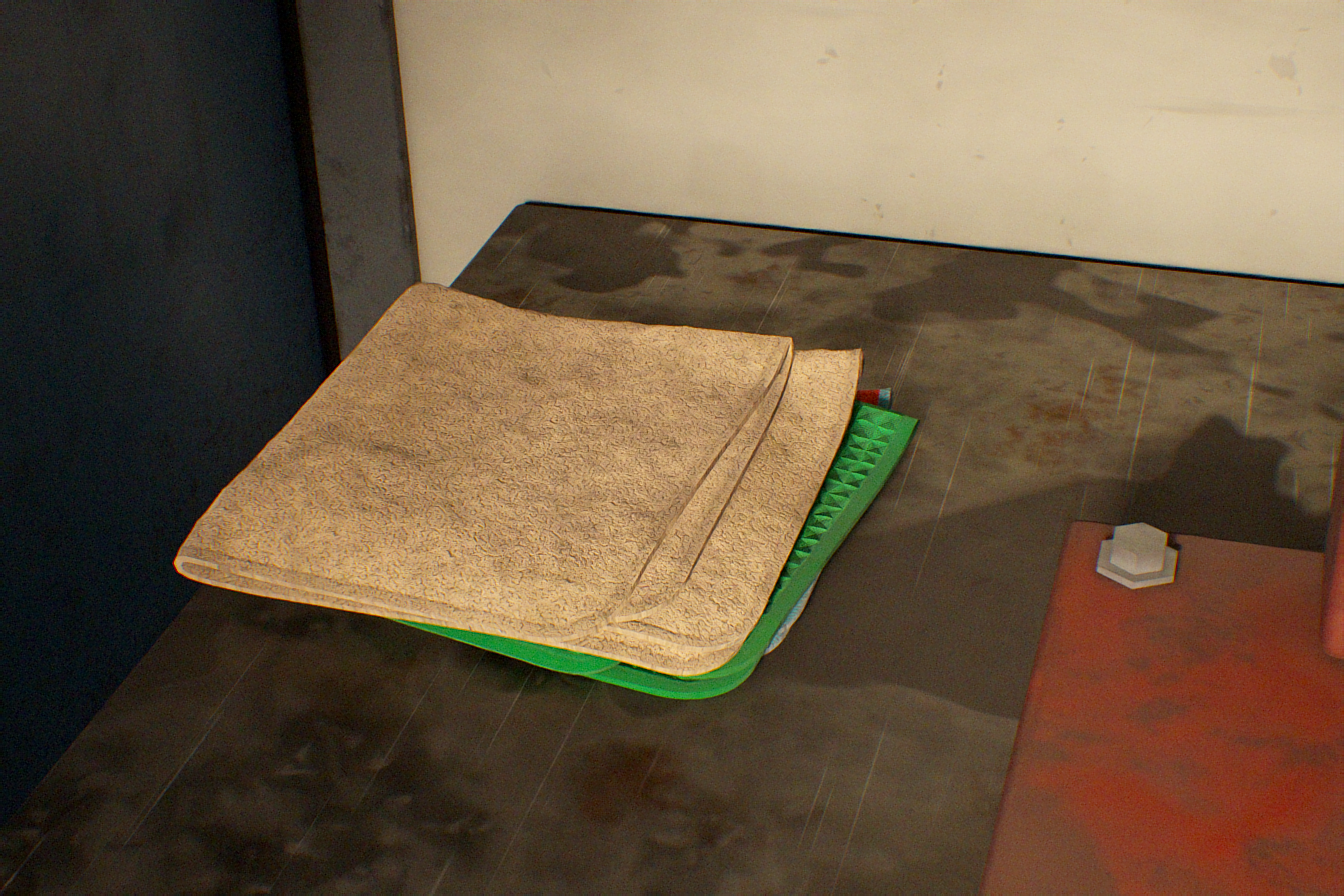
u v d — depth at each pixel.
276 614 0.606
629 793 0.535
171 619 0.809
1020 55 0.760
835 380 0.662
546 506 0.602
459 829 0.525
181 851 0.521
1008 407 0.693
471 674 0.579
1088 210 0.784
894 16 0.766
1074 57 0.754
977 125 0.779
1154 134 0.761
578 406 0.650
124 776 0.546
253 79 0.817
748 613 0.576
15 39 0.659
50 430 0.708
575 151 0.834
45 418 0.704
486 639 0.580
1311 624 0.504
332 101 0.847
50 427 0.708
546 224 0.823
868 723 0.556
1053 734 0.472
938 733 0.551
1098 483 0.652
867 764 0.542
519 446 0.631
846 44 0.777
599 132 0.827
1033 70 0.761
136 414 0.763
